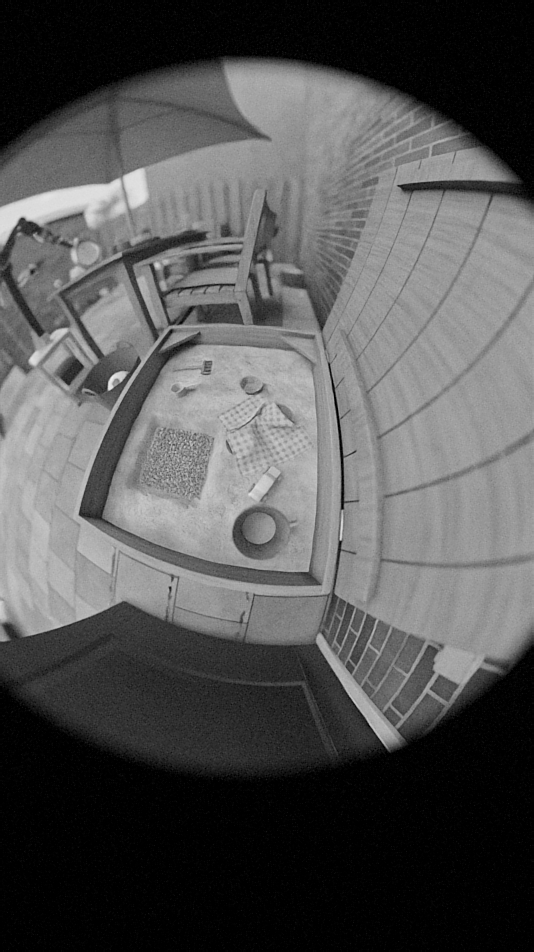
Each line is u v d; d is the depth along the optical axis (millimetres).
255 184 1045
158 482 581
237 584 293
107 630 158
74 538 496
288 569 391
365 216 293
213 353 862
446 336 136
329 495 410
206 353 858
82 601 303
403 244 155
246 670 152
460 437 118
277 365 798
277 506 496
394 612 92
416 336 206
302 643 290
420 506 161
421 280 154
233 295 707
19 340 1037
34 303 1053
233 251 2273
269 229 890
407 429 229
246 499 509
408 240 135
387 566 168
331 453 454
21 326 983
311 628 333
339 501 383
